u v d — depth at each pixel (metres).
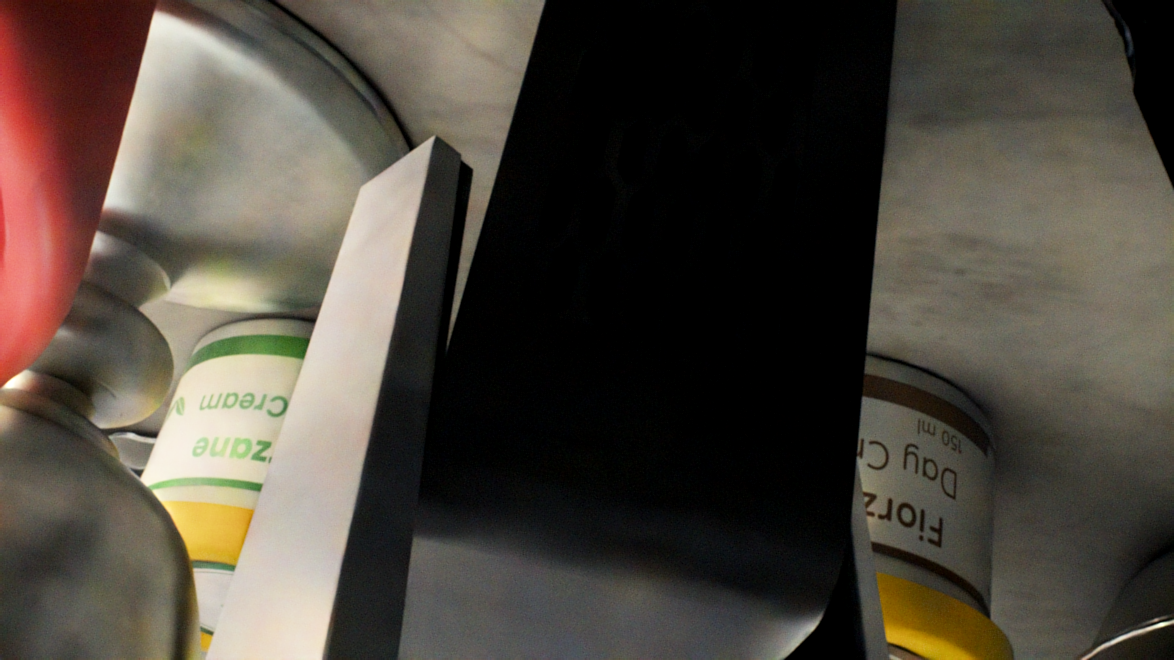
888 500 0.224
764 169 0.122
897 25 0.173
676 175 0.121
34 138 0.060
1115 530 0.280
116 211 0.200
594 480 0.104
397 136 0.208
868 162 0.125
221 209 0.205
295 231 0.213
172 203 0.201
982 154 0.191
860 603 0.137
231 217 0.206
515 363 0.108
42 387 0.189
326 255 0.221
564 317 0.111
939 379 0.241
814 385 0.111
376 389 0.097
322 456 0.097
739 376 0.111
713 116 0.124
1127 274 0.208
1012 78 0.178
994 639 0.220
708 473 0.106
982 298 0.220
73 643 0.153
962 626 0.215
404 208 0.112
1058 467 0.262
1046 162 0.190
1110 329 0.221
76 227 0.068
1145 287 0.210
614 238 0.116
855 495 0.147
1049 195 0.196
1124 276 0.209
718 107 0.125
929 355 0.237
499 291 0.111
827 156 0.124
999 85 0.179
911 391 0.236
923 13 0.171
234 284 0.225
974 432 0.242
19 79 0.056
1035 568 0.302
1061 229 0.202
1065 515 0.278
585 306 0.112
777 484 0.106
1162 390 0.233
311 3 0.189
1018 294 0.217
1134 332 0.220
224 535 0.236
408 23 0.189
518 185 0.116
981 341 0.230
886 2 0.135
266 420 0.252
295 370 0.258
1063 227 0.201
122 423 0.203
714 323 0.114
